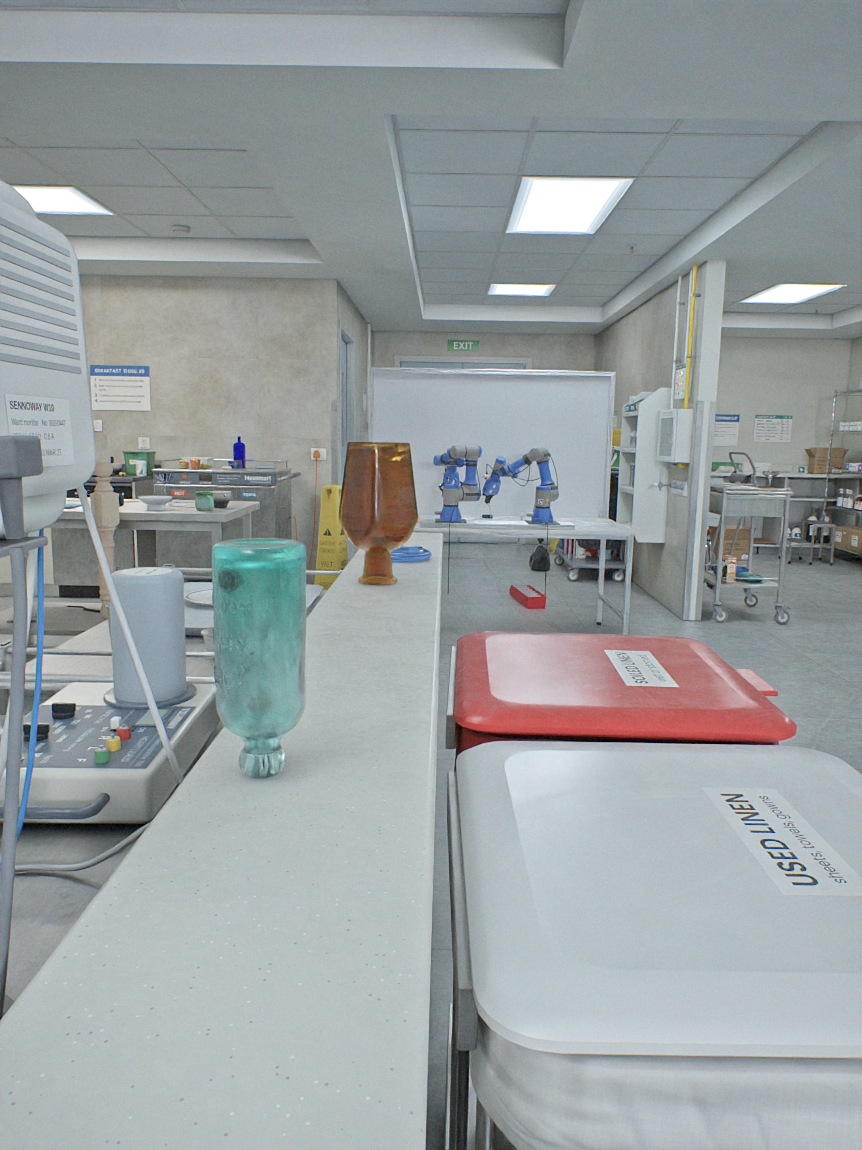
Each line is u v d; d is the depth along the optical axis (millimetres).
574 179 4237
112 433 6486
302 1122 294
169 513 3981
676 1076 519
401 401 5375
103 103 2980
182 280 6296
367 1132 291
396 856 481
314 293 6297
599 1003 525
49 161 4116
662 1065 522
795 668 4600
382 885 450
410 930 410
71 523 4044
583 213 4875
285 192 4042
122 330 6361
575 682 1202
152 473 6390
